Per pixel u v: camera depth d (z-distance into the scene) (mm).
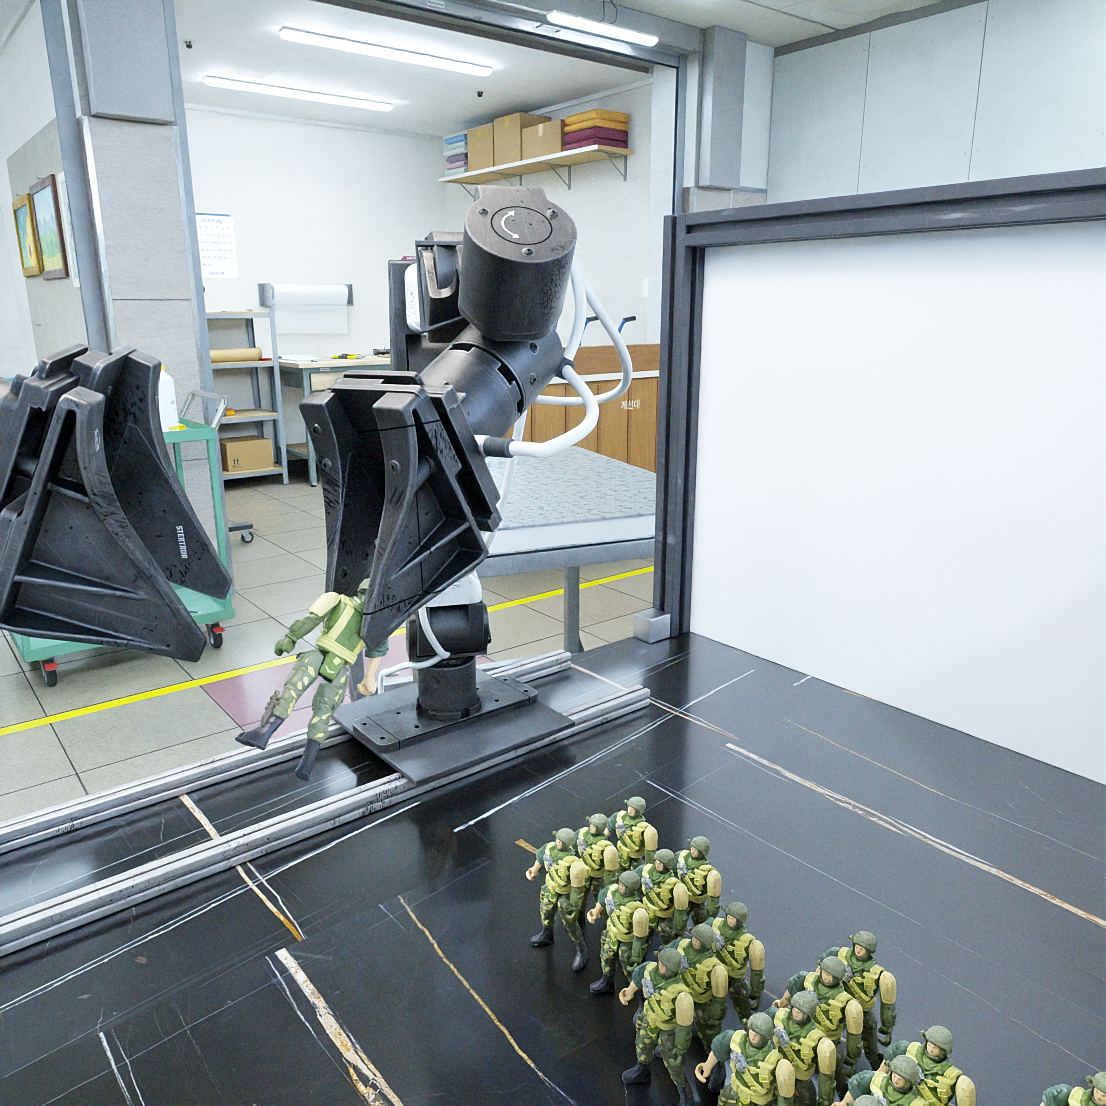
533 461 2480
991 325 876
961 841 775
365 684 448
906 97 4538
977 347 890
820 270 1014
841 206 937
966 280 888
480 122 6378
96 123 3097
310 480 6139
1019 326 856
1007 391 875
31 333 5180
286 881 724
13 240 5133
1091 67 3875
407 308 742
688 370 1176
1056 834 785
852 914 683
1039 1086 532
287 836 771
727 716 1013
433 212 7009
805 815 815
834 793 852
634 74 5071
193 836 786
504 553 1757
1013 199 812
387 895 706
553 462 2463
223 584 448
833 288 1005
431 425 417
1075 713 876
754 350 1105
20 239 4836
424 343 773
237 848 741
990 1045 561
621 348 593
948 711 982
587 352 4112
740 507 1166
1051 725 896
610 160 5362
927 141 4492
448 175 6472
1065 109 3981
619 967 629
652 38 4464
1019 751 927
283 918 680
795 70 5010
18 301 5352
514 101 5728
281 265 6353
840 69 4796
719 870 736
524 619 3531
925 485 959
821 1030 496
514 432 612
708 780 876
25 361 5496
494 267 431
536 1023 580
